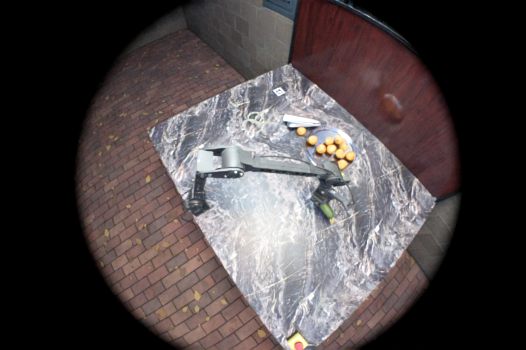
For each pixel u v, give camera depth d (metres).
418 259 1.501
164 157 1.030
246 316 1.330
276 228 0.899
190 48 2.760
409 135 0.961
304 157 1.080
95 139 1.937
